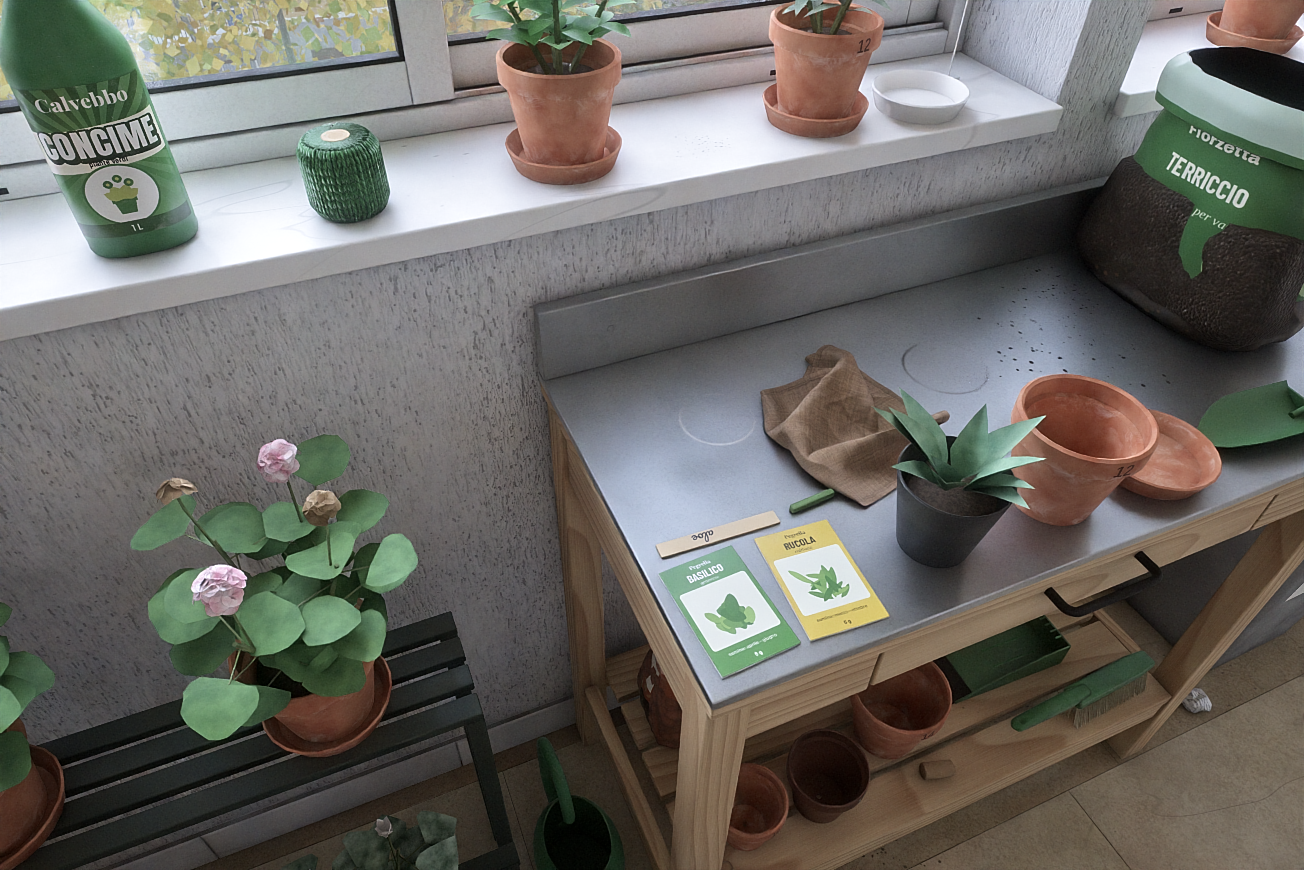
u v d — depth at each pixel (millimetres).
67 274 732
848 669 789
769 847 1166
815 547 782
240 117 856
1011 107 1020
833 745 1199
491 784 978
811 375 926
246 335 810
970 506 730
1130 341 1022
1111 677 1294
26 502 830
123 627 979
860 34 876
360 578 779
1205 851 1375
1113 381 967
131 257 753
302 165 766
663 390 943
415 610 1164
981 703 1327
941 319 1048
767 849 1164
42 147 679
